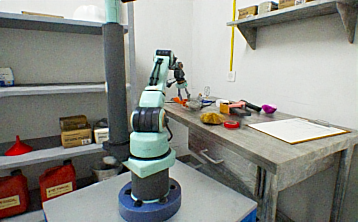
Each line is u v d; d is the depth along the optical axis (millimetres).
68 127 1237
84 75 1462
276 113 1077
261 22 1058
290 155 576
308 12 846
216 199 603
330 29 875
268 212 596
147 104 533
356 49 802
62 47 1368
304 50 979
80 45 1418
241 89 1362
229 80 1442
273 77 1140
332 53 876
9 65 1249
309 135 733
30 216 1169
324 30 896
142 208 506
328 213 945
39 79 1335
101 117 1569
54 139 1355
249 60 1281
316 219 996
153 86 569
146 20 1613
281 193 1158
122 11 1514
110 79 538
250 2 1237
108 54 526
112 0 511
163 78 605
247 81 1310
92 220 516
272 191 581
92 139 1365
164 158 520
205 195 621
